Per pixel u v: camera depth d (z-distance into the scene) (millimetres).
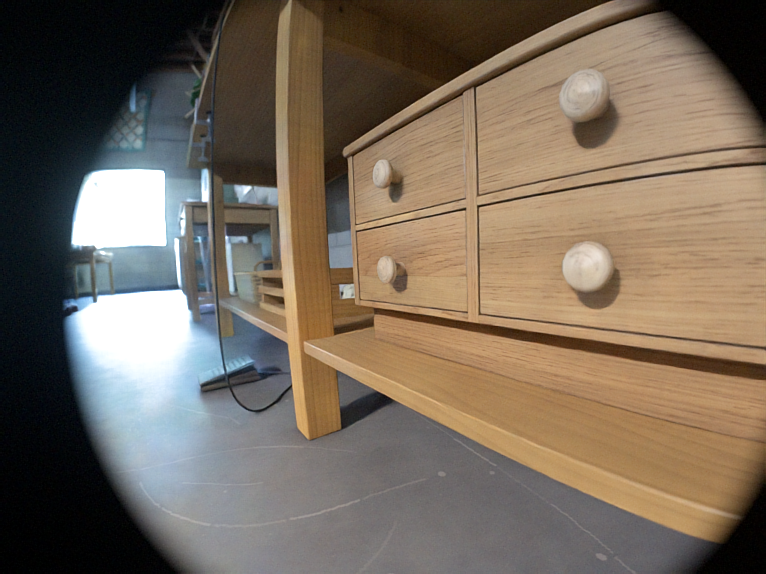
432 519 369
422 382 329
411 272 391
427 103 330
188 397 735
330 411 575
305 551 318
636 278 208
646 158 194
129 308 2883
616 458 186
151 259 6249
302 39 486
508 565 299
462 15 595
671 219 188
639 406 239
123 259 5881
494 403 275
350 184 482
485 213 297
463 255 324
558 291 251
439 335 408
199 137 1084
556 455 197
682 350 190
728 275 167
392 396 337
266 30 589
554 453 199
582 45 211
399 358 417
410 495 413
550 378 296
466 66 756
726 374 193
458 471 462
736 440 186
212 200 576
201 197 6803
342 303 771
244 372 851
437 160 338
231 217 2050
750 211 155
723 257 169
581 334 240
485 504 391
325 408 569
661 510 151
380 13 580
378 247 442
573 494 398
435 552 320
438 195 342
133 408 653
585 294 235
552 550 313
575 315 243
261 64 710
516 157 266
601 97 186
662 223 192
